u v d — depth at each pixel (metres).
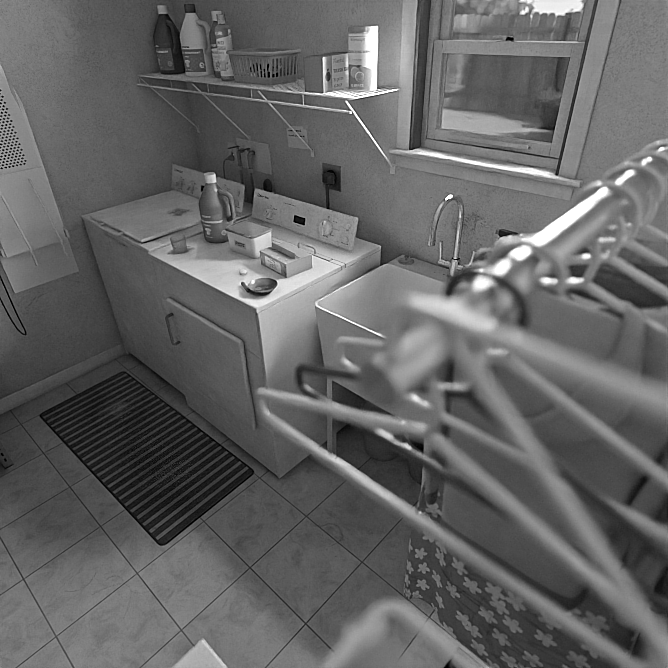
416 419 1.713
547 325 0.559
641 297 0.636
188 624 1.703
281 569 1.861
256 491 2.166
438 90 1.818
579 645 0.904
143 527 2.025
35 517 2.086
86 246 2.655
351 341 0.565
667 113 1.330
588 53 1.389
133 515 2.075
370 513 2.056
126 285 2.529
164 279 2.124
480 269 0.333
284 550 1.926
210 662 0.790
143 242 2.201
